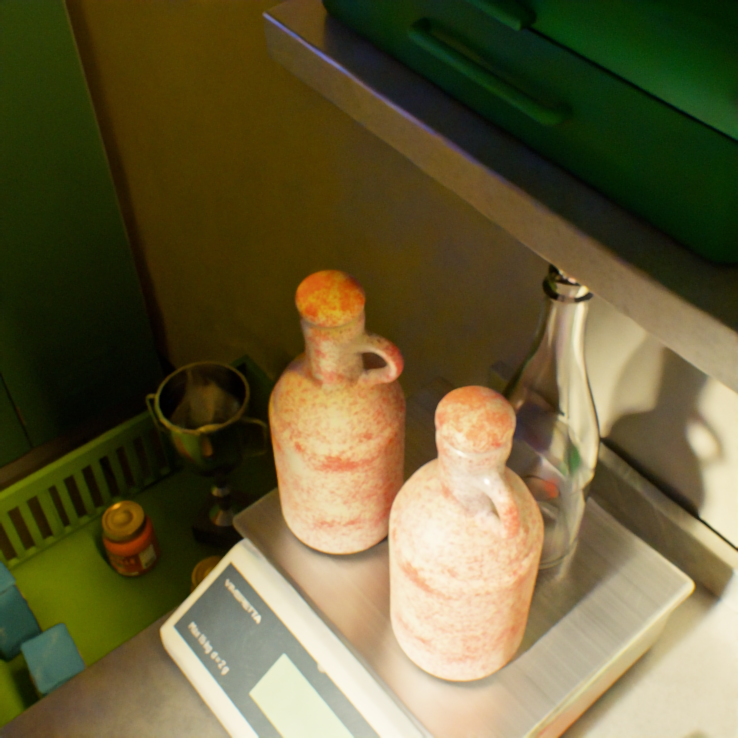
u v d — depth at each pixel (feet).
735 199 1.391
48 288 5.998
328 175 3.937
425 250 3.619
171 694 2.881
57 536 5.107
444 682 2.516
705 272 1.478
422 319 3.881
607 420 3.226
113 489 6.742
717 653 2.941
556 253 1.610
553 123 1.548
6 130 5.253
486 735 2.430
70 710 2.861
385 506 2.643
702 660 2.927
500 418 1.975
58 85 5.291
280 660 2.699
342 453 2.405
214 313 5.845
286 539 2.796
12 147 5.328
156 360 6.940
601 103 1.497
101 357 6.591
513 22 1.512
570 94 1.539
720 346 1.421
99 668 2.939
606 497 3.273
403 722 2.539
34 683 4.232
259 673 2.708
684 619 3.010
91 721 2.838
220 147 4.641
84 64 5.563
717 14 1.324
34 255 5.801
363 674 2.623
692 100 1.365
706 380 2.773
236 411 4.689
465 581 2.162
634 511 3.184
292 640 2.711
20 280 5.840
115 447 4.977
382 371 2.379
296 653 2.693
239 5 3.867
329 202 4.038
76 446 6.991
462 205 3.299
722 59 1.300
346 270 4.206
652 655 2.937
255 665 2.721
